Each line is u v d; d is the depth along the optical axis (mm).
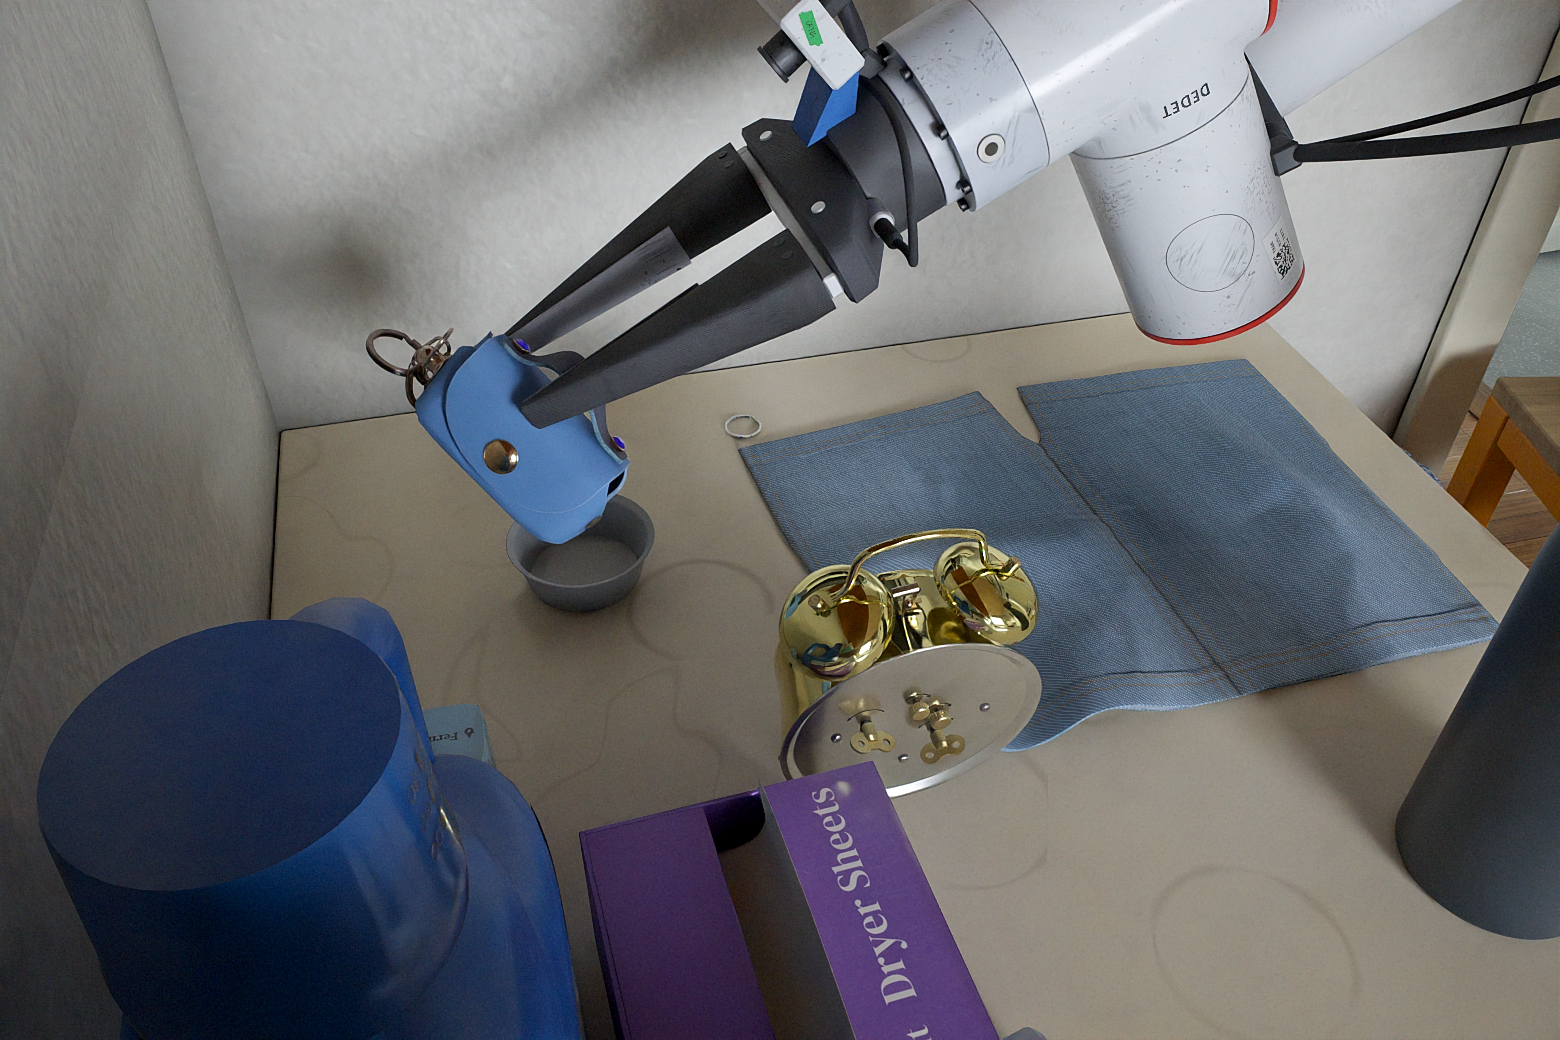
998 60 476
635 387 503
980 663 506
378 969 240
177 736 232
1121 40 476
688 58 698
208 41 630
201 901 209
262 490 697
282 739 232
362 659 248
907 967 424
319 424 784
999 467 751
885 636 477
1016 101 480
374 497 729
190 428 558
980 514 716
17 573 340
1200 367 836
